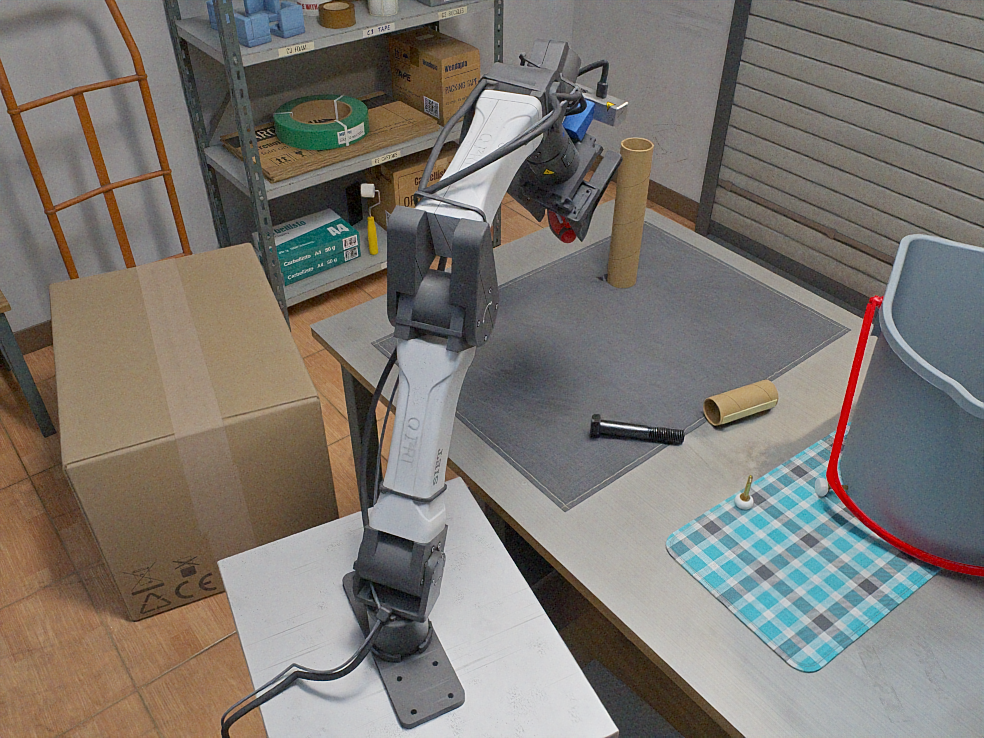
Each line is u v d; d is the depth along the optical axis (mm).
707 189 3207
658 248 1620
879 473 1041
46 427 2411
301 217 2960
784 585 1012
